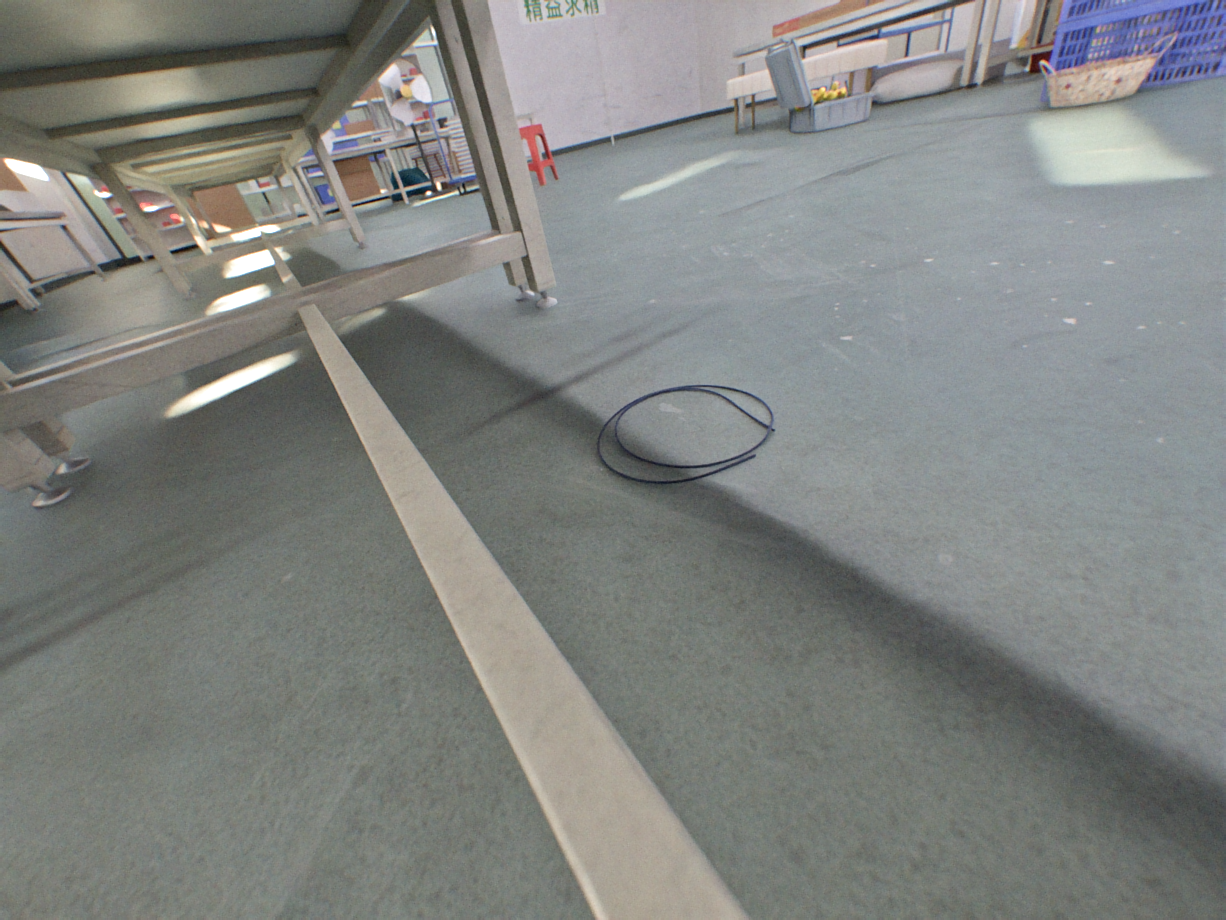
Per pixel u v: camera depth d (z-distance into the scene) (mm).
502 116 911
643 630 365
